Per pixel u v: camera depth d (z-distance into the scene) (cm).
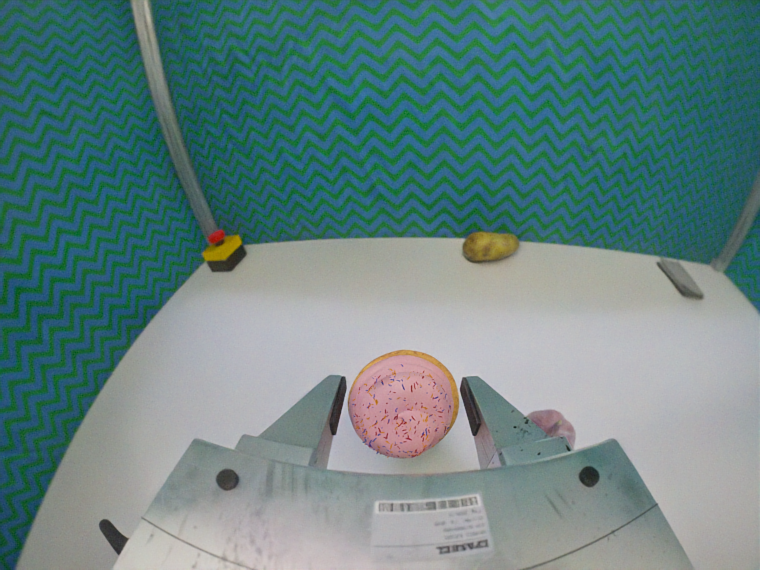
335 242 49.6
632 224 32.3
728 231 20.3
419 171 38.2
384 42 24.4
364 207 44.8
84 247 23.0
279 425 8.6
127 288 32.8
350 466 18.9
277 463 5.1
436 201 41.3
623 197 29.9
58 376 17.3
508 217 40.0
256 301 38.4
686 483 7.6
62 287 19.3
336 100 31.9
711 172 16.8
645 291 27.6
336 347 29.6
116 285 30.3
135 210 32.7
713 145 13.6
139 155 30.4
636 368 19.3
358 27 23.0
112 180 26.1
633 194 28.6
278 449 7.2
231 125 35.9
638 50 12.3
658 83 14.0
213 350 31.1
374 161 38.4
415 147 35.5
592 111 23.0
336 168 40.3
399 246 45.3
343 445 20.5
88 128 17.9
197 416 23.1
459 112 30.1
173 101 31.5
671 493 7.9
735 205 16.2
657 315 23.6
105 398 24.1
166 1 15.1
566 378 21.5
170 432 21.1
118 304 30.8
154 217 37.5
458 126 31.7
